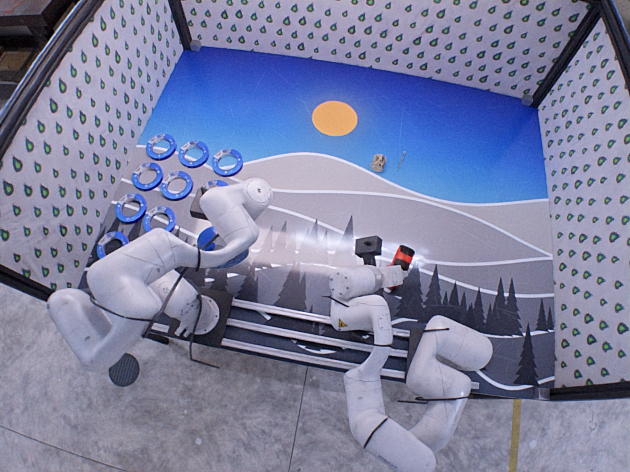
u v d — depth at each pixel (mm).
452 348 876
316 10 1434
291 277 1281
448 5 1299
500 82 1573
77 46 1009
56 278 1125
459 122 1554
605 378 914
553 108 1457
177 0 1445
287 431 1895
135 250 644
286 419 1918
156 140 1467
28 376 1940
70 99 1039
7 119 792
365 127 1527
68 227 1149
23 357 1979
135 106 1405
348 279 864
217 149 1471
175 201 1381
